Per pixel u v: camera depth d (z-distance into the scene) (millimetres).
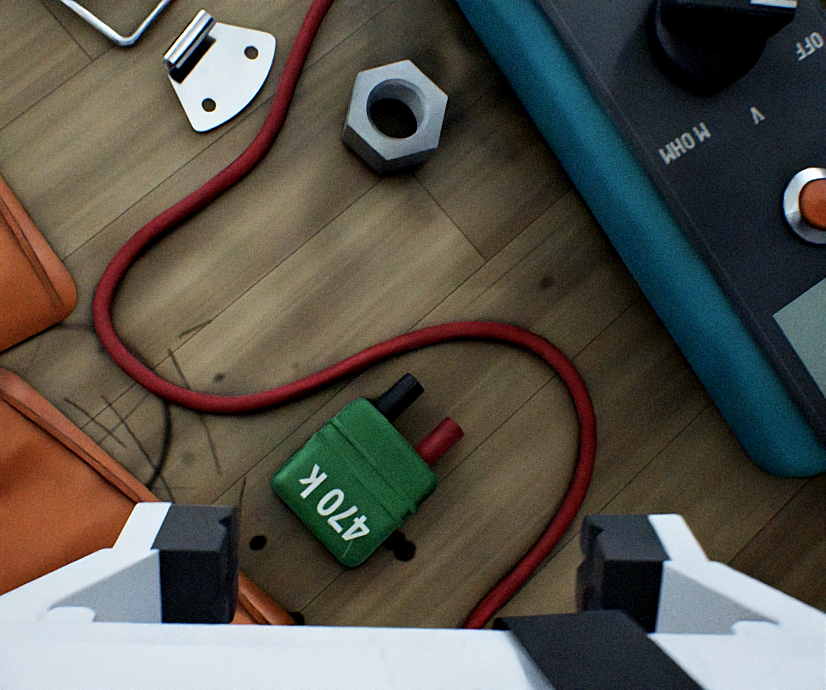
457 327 341
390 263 345
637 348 358
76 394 322
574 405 351
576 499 342
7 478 308
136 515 149
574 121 327
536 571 343
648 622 145
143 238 325
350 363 333
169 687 97
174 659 101
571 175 347
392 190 348
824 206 322
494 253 352
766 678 101
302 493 312
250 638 105
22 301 315
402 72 335
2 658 100
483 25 341
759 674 102
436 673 100
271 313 336
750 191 325
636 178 323
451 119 354
